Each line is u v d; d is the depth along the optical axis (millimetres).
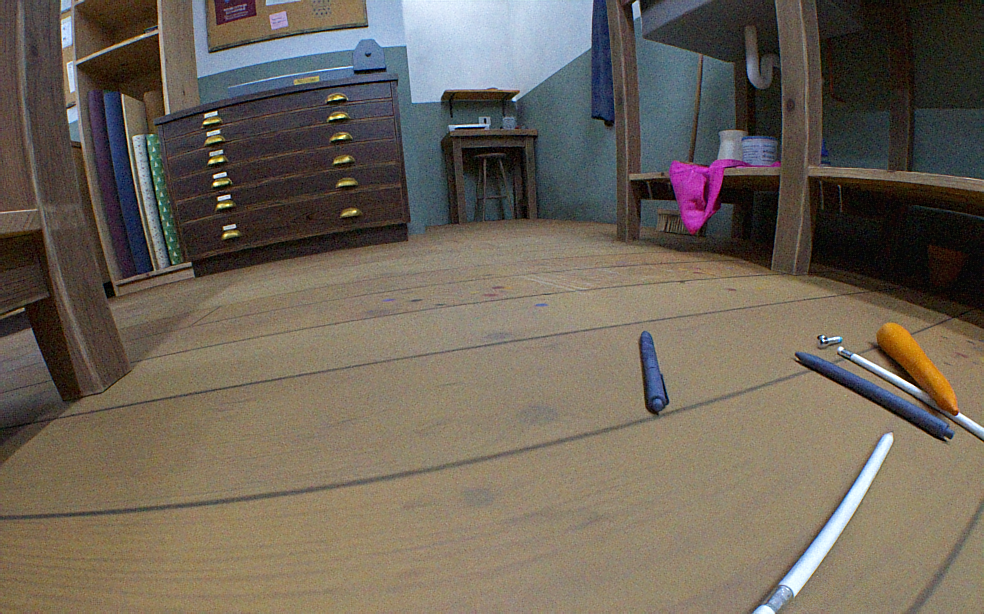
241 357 380
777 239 593
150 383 336
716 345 297
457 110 3034
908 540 90
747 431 182
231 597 118
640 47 1464
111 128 1274
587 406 229
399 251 1269
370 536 148
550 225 2104
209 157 1330
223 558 136
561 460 183
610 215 2168
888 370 215
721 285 509
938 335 265
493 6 2659
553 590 117
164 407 279
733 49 799
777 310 380
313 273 980
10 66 167
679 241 1114
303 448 212
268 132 1353
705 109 1246
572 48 2017
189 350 431
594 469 174
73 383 309
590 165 2241
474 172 3302
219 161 1330
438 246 1301
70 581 113
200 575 127
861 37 535
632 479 163
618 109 968
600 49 1609
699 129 1317
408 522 155
